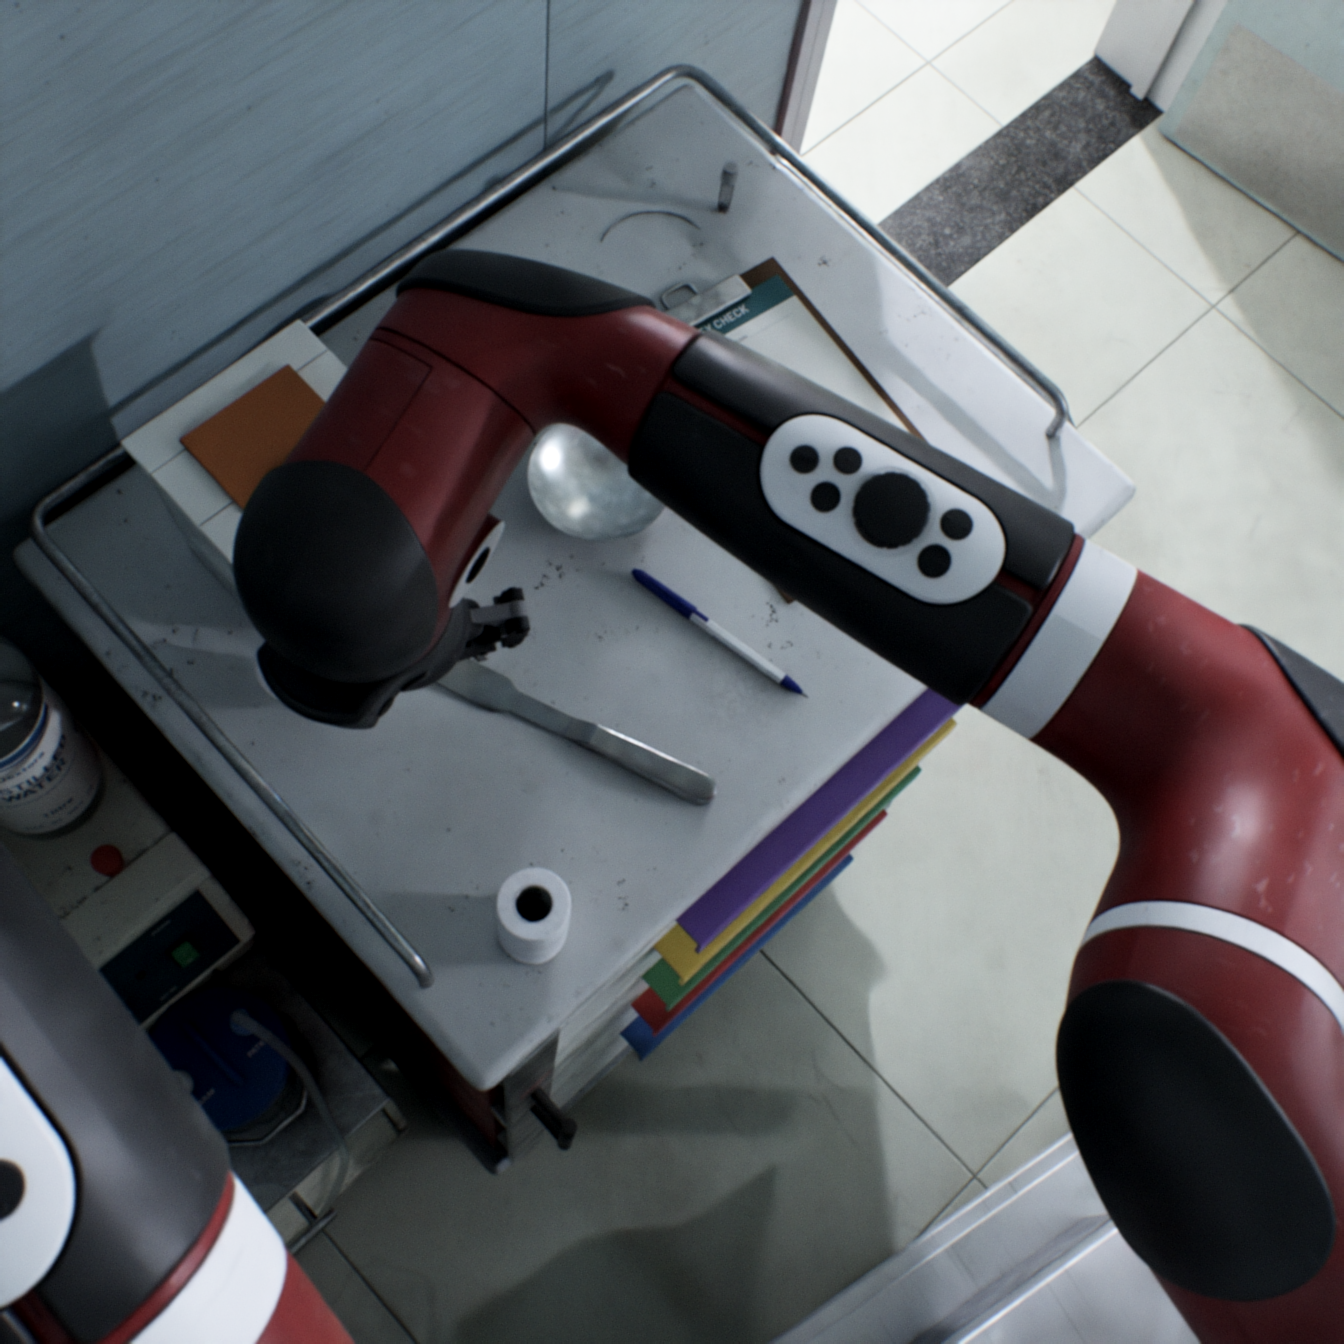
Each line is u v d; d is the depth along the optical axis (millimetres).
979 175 2460
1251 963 572
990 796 2087
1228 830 611
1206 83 2385
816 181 1190
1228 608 2220
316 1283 1800
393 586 663
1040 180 2467
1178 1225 581
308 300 1162
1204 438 2320
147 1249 368
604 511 1117
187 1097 403
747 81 1411
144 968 1174
